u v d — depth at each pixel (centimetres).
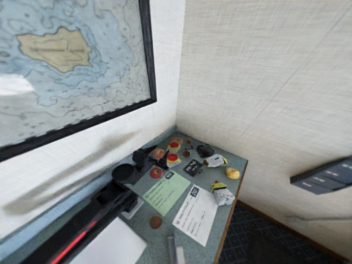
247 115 56.7
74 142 37.5
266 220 111.7
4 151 24.3
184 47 52.1
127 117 49.7
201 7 40.5
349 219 62.3
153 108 60.6
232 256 91.3
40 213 41.1
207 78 55.5
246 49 41.3
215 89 56.9
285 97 44.1
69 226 27.1
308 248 96.5
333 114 40.0
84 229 26.8
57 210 44.1
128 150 63.0
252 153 70.3
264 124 55.1
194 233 44.2
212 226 46.2
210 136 80.6
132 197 42.9
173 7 39.5
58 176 39.4
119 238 41.0
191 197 55.0
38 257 23.2
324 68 34.6
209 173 66.1
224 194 50.1
